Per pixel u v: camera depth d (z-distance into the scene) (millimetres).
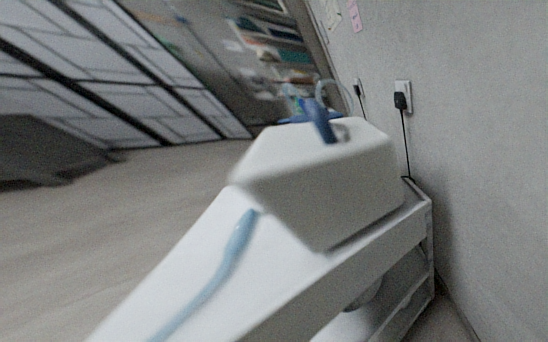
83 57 2168
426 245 458
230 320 213
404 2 301
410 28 312
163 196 1622
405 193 394
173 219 1377
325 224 233
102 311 939
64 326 918
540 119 185
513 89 197
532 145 202
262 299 225
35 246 1288
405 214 318
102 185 1806
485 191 303
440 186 451
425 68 316
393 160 269
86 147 2053
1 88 2105
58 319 944
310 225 219
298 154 193
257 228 320
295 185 186
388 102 537
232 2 1416
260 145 217
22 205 1623
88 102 2250
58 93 2183
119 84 2287
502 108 216
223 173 1929
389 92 500
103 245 1241
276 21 1736
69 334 892
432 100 334
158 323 223
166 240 1223
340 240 266
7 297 1057
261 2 1465
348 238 289
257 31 1492
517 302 357
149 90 2382
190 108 2566
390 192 296
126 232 1312
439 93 308
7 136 1782
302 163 184
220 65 3123
